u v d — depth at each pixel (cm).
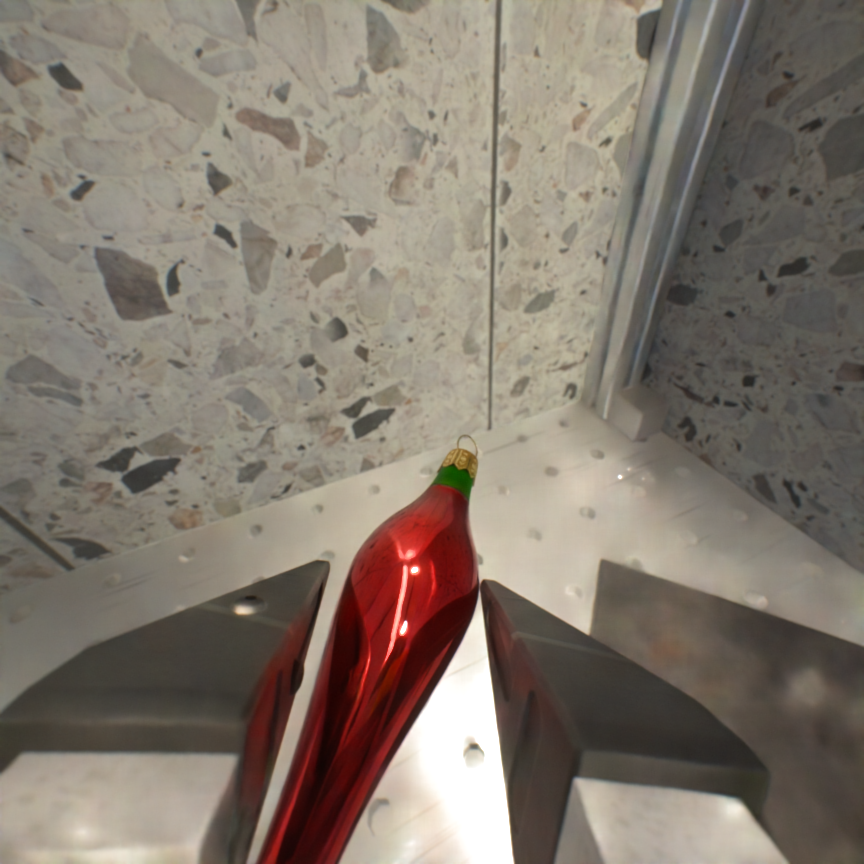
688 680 22.8
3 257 20.7
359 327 30.0
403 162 25.1
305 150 22.8
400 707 8.4
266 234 24.3
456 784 20.7
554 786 5.7
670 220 31.6
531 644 7.7
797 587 27.5
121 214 21.4
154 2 18.2
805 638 24.2
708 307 32.2
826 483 28.3
